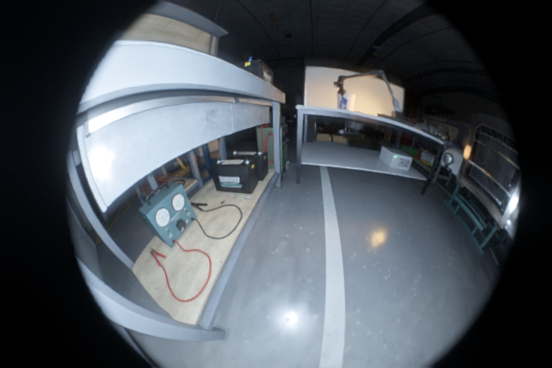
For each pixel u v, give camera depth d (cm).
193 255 44.9
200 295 29.9
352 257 67.9
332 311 41.1
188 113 23.3
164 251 40.9
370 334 25.2
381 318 31.1
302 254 72.0
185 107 21.6
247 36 472.2
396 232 80.0
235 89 31.0
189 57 11.3
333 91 175.0
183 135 23.8
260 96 52.1
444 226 71.0
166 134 18.5
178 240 49.6
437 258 47.6
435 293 26.7
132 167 11.2
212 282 36.5
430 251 55.5
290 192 129.4
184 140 24.5
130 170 10.8
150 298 23.0
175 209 48.7
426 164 188.7
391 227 85.3
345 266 63.2
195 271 38.3
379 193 129.0
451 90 311.7
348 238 81.1
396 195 125.0
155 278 26.5
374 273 55.8
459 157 82.3
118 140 6.8
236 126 48.5
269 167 140.8
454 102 343.6
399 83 833.8
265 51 733.4
